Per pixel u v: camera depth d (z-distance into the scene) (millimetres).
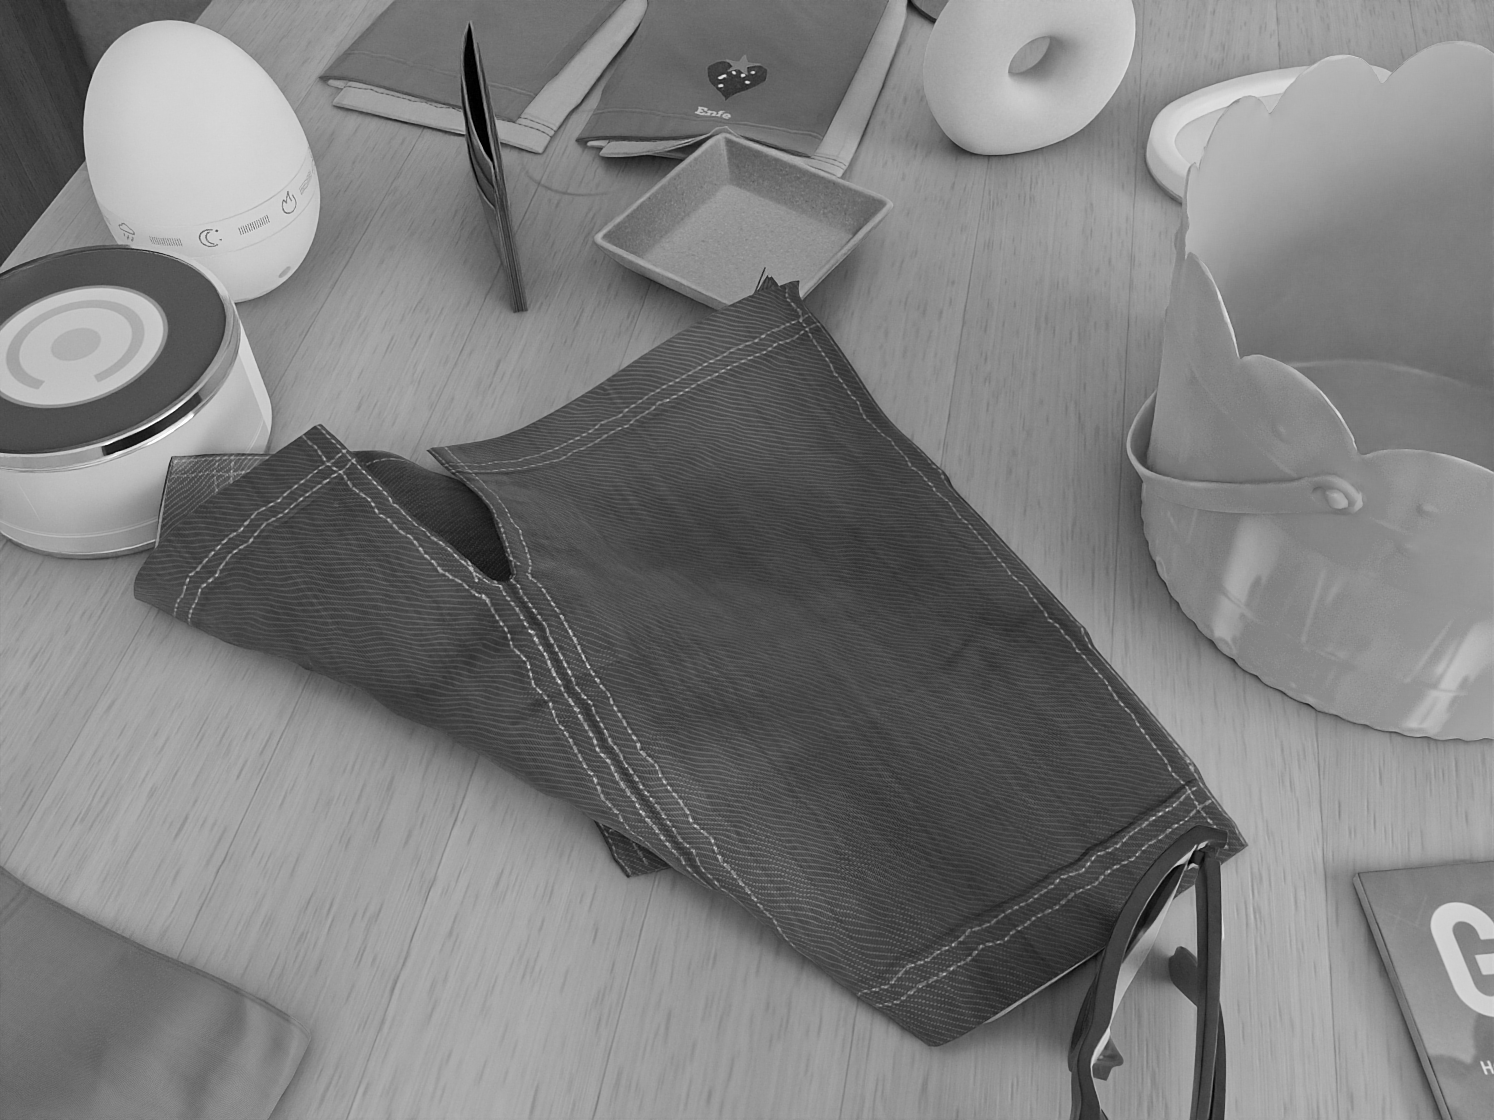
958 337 556
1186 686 453
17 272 512
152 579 457
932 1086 377
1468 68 457
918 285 575
